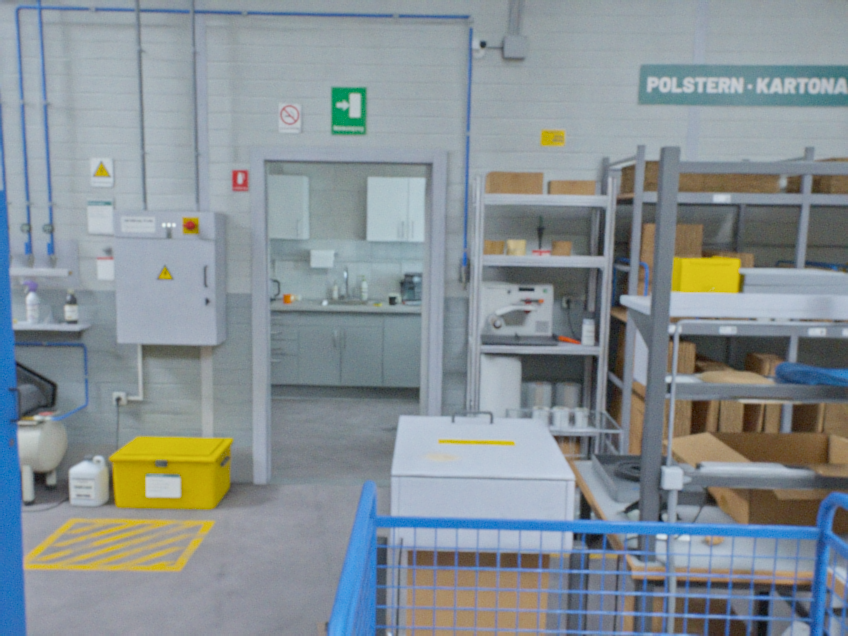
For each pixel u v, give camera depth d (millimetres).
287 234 7073
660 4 4411
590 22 4429
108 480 4833
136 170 4577
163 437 4730
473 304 4585
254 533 4073
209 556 3794
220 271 4534
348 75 4486
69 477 4834
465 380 4719
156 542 3947
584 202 4123
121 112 4533
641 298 2130
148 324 4472
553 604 3382
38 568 3649
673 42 4437
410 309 6857
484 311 4454
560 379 4709
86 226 4627
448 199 4573
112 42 4483
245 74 4494
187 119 4533
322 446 5627
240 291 4665
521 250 4217
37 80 4516
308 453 5455
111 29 4472
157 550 3854
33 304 4599
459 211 4582
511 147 4528
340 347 6966
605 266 4154
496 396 4354
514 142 4524
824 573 1728
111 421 4784
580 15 4426
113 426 4788
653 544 1942
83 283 4671
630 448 4144
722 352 4673
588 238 4592
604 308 4183
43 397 4771
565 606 3368
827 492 2020
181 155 4561
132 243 4411
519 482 1853
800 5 4402
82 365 4739
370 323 6920
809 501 2144
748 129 4496
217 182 4579
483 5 4424
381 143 4535
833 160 3767
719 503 2329
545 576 1962
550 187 4216
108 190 4595
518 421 2338
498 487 1855
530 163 4539
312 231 7397
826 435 2440
